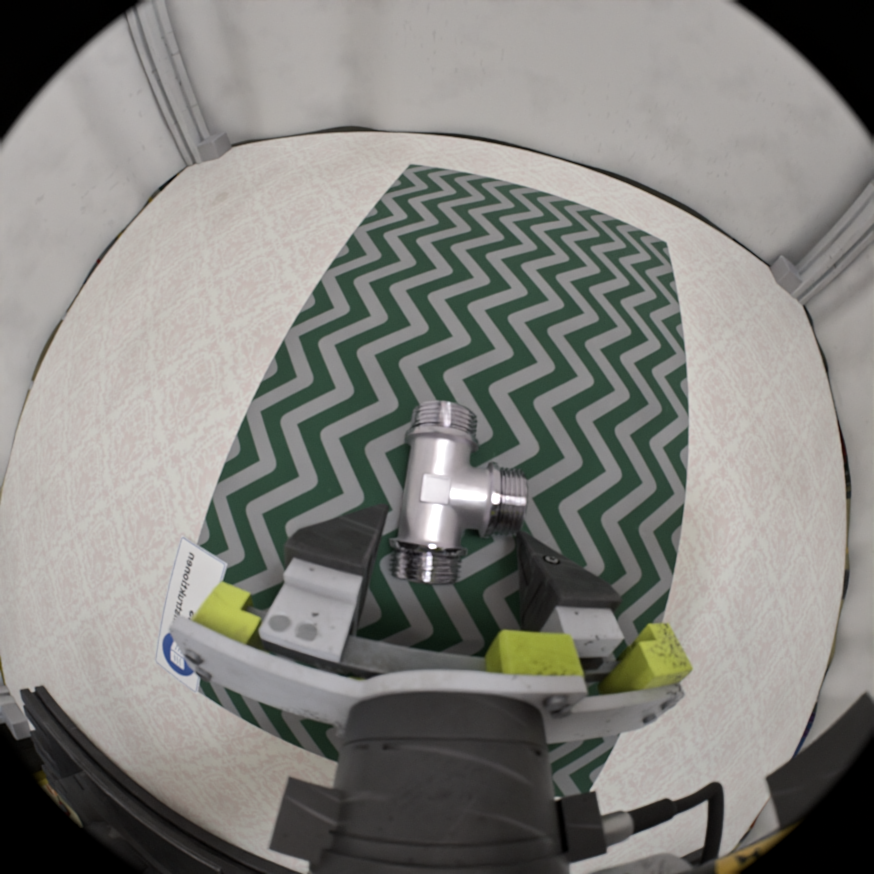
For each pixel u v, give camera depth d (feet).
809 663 0.418
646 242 0.829
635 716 0.230
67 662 0.371
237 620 0.256
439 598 0.521
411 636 0.499
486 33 0.544
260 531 0.541
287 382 0.631
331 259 0.751
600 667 0.297
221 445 0.597
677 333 0.714
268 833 0.306
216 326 0.686
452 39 0.586
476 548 0.549
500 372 0.650
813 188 0.444
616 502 0.578
